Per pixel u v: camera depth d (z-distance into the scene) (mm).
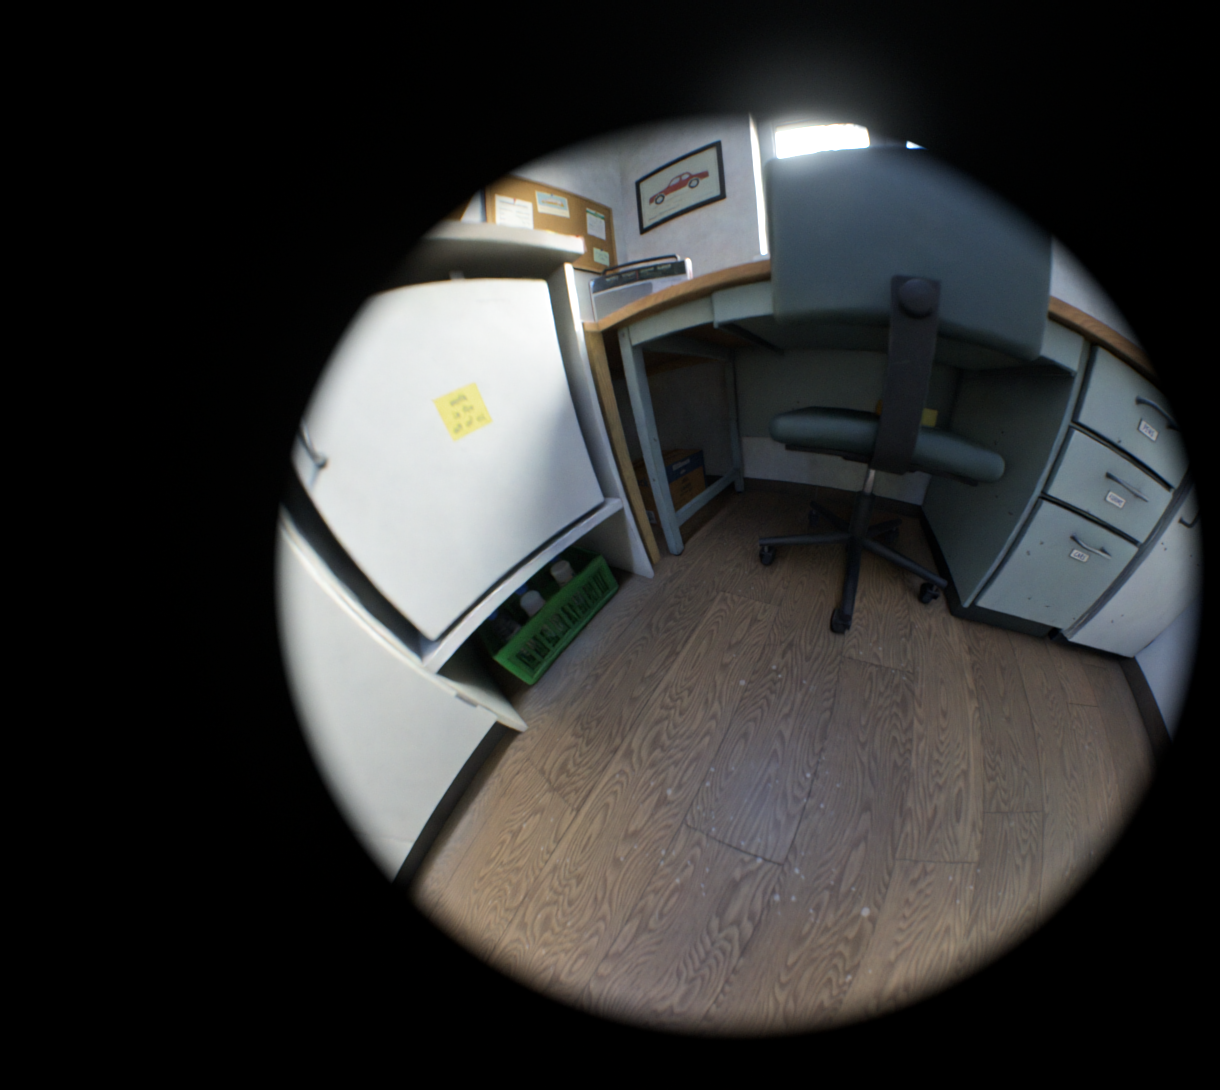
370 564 110
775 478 1157
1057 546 259
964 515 527
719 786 327
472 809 206
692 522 1016
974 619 511
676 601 671
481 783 257
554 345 263
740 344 696
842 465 976
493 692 384
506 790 265
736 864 225
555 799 279
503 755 320
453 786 206
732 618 613
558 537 435
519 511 330
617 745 378
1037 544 286
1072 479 183
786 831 262
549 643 503
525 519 345
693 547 869
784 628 579
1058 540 252
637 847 239
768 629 580
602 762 350
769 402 864
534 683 466
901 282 122
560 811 263
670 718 426
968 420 480
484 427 225
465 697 254
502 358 198
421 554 183
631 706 443
